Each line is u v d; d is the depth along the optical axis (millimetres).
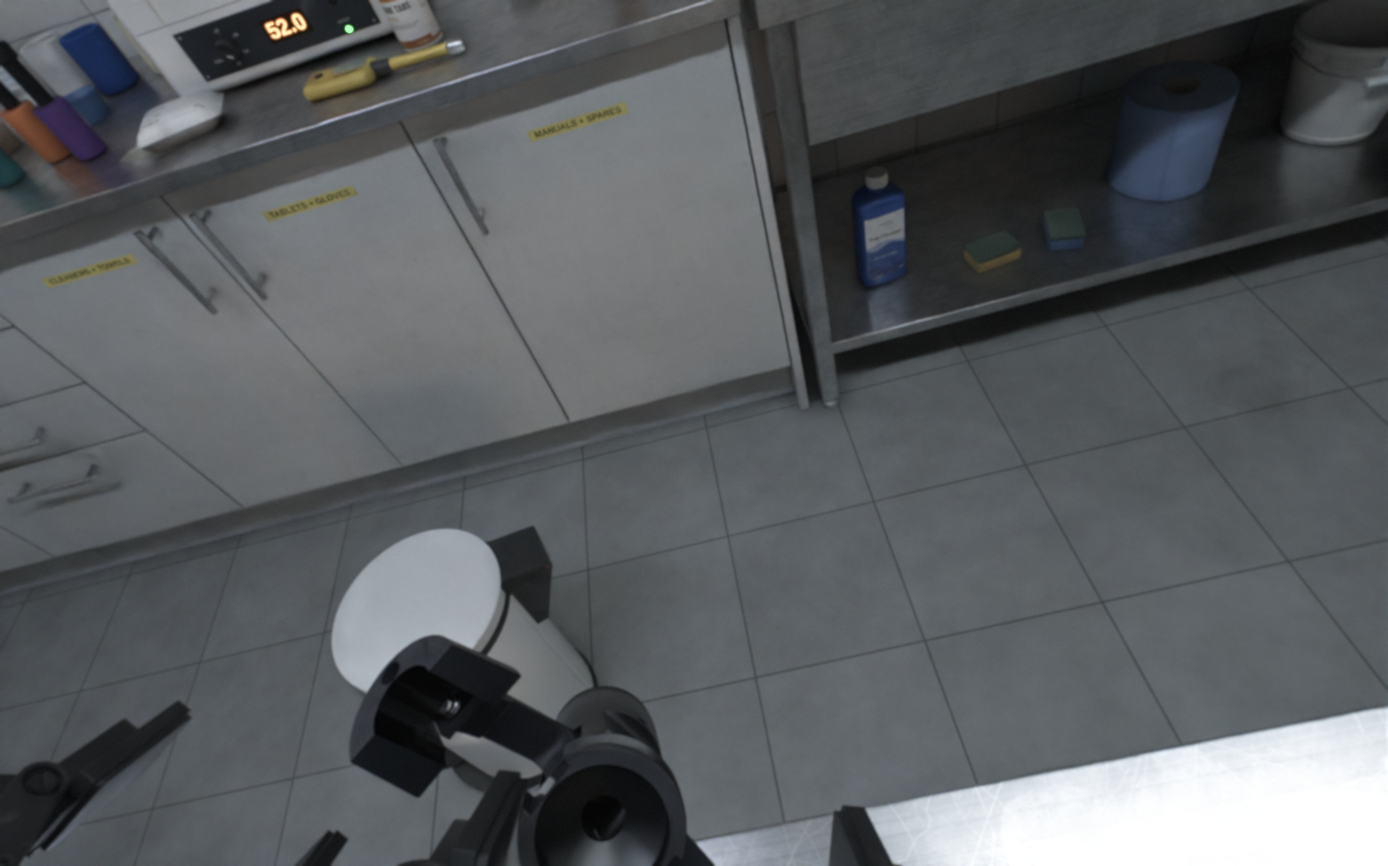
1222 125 1426
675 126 1145
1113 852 332
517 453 1770
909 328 1503
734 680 1323
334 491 1793
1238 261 1645
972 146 1816
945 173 1774
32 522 1648
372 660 1018
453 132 1110
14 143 1301
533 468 1765
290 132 1044
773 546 1475
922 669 1256
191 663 1644
